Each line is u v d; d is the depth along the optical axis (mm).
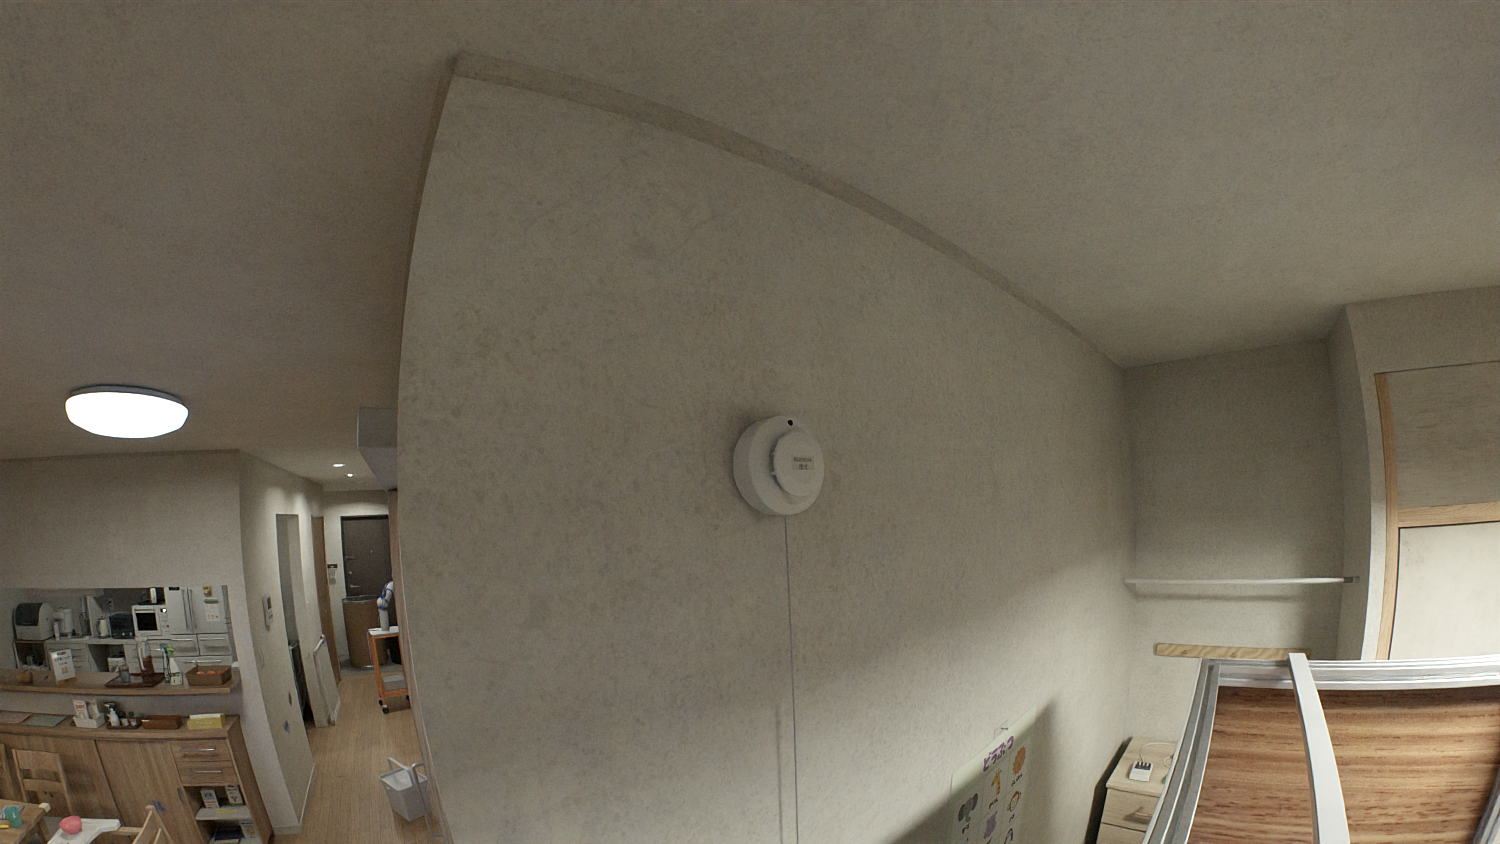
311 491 4283
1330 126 266
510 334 383
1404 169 237
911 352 713
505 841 343
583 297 422
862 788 608
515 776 358
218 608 2970
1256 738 592
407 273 709
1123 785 1277
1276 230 544
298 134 352
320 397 1415
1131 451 1657
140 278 440
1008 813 902
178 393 1009
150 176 275
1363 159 278
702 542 484
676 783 448
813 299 595
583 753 397
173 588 2687
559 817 375
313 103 319
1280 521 1185
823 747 567
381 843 2147
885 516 651
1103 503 1328
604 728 411
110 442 1288
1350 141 266
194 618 2799
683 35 364
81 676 1207
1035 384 1014
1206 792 652
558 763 382
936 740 716
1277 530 1194
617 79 415
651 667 443
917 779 685
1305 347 1065
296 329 855
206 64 196
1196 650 1412
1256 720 600
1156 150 457
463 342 359
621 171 447
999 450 870
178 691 1545
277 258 575
